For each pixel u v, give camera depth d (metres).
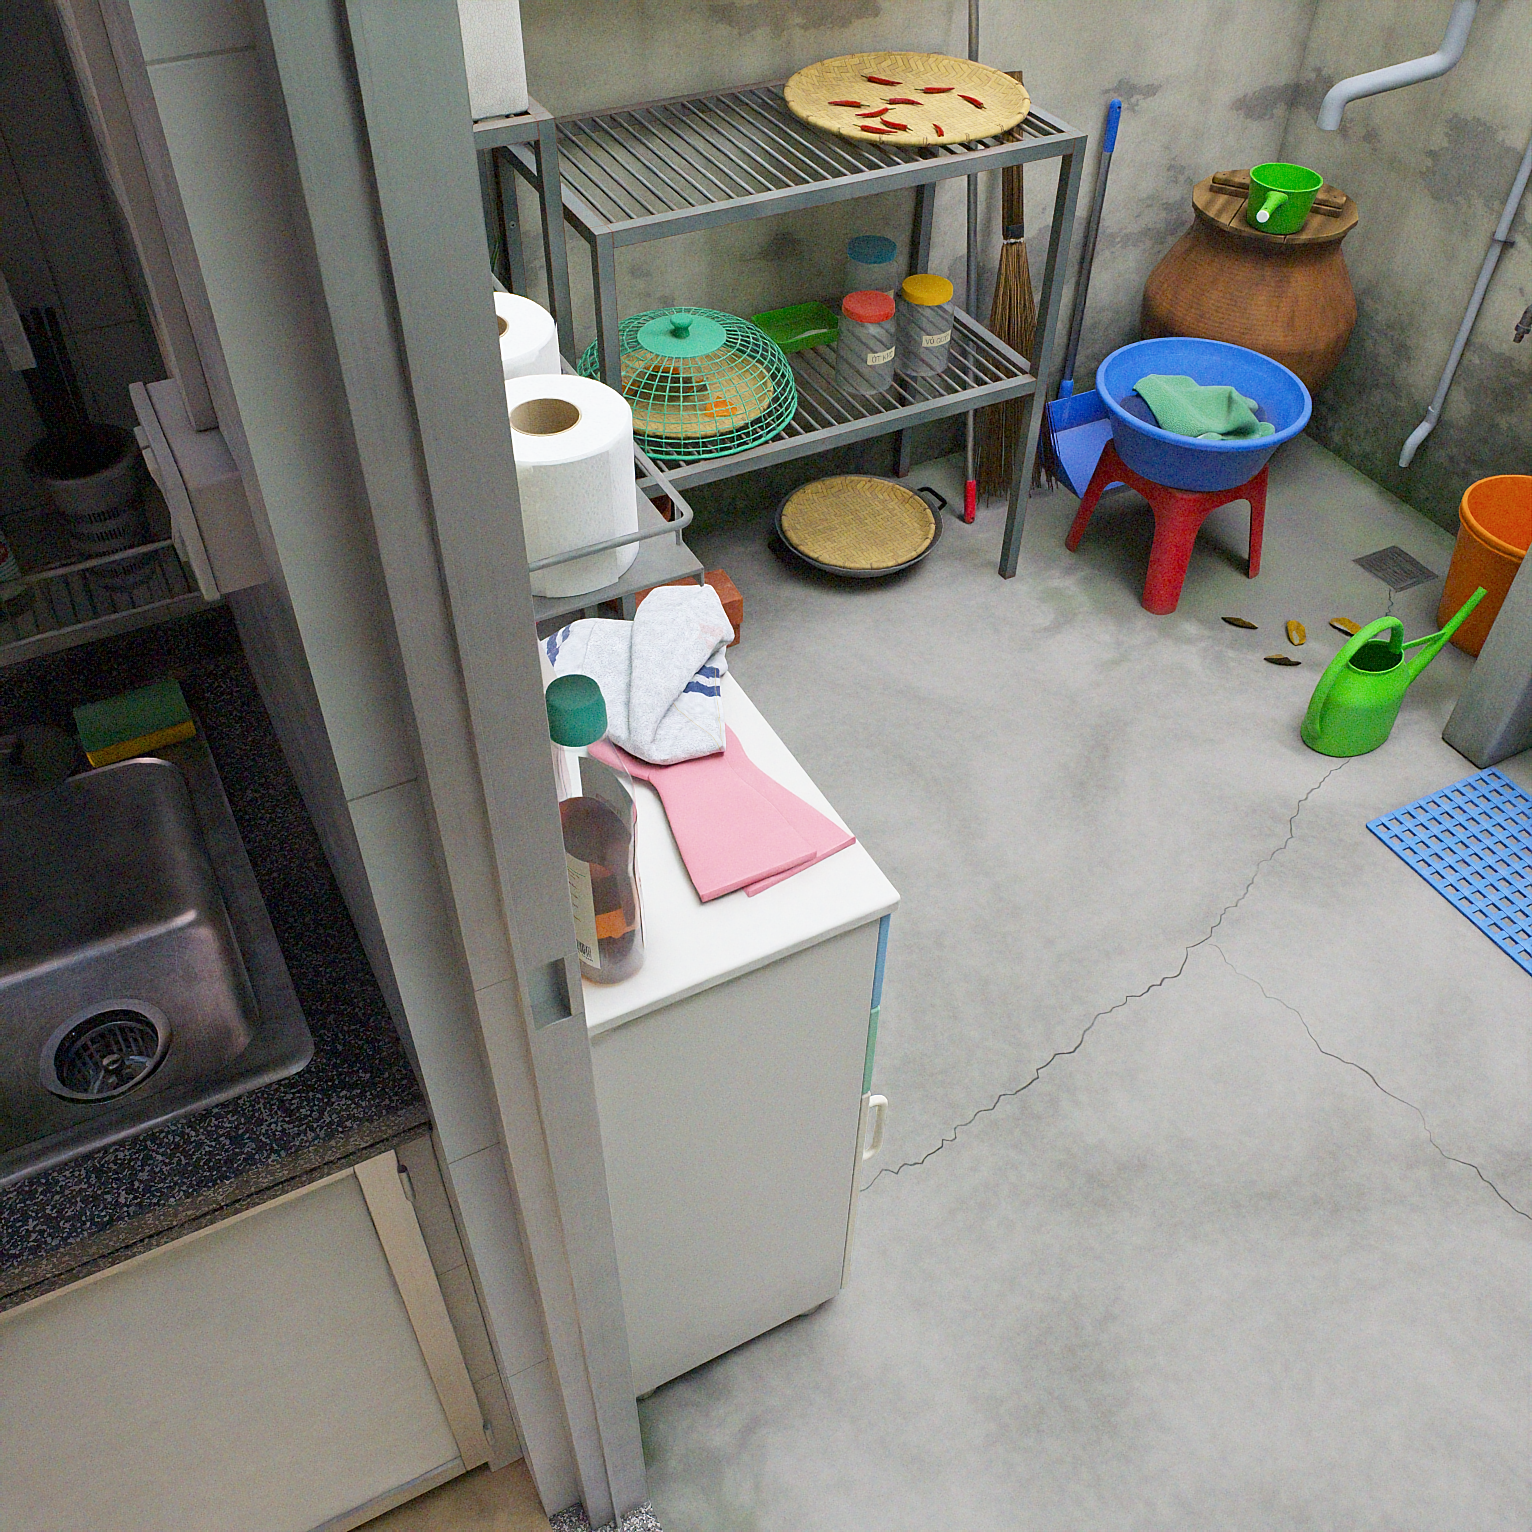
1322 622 2.865
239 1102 1.079
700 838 1.286
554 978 0.981
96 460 1.213
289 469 0.665
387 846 0.848
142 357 1.240
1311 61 3.019
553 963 0.970
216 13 0.533
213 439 0.769
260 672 1.262
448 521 0.681
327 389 0.649
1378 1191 1.963
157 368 1.191
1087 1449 1.712
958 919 2.301
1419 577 2.975
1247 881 2.367
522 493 0.858
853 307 2.491
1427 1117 2.048
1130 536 3.069
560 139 2.385
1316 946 2.271
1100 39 2.764
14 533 1.284
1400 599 2.924
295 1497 1.458
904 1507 1.663
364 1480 1.507
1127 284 3.213
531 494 0.858
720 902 1.254
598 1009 1.170
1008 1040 2.135
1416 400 3.061
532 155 2.236
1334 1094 2.074
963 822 2.455
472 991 0.923
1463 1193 1.962
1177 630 2.840
